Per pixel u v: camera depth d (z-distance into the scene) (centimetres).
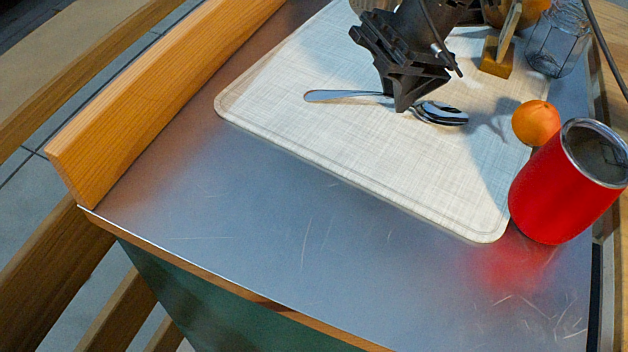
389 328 35.1
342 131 48.7
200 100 52.2
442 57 38.3
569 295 36.7
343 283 37.7
